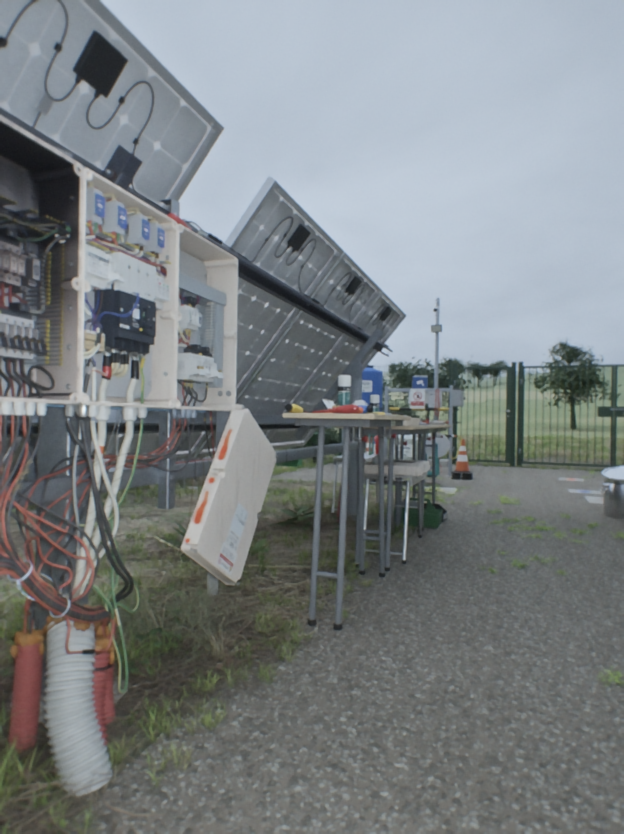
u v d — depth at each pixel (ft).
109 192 4.338
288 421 13.991
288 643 6.109
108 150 5.287
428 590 8.418
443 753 4.283
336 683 5.394
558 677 5.599
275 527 12.637
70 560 4.084
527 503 17.747
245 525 6.143
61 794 3.671
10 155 3.747
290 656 5.863
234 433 5.834
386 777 3.983
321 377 14.811
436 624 7.010
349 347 14.880
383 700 5.081
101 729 4.320
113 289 4.240
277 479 22.776
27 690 4.236
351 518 13.162
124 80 4.931
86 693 4.024
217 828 3.461
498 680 5.513
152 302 4.603
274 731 4.547
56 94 4.567
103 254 4.179
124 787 3.830
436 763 4.156
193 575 8.596
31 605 4.322
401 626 6.922
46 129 4.701
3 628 6.317
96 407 4.201
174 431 5.982
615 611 7.609
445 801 3.741
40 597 3.565
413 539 12.043
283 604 7.503
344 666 5.770
